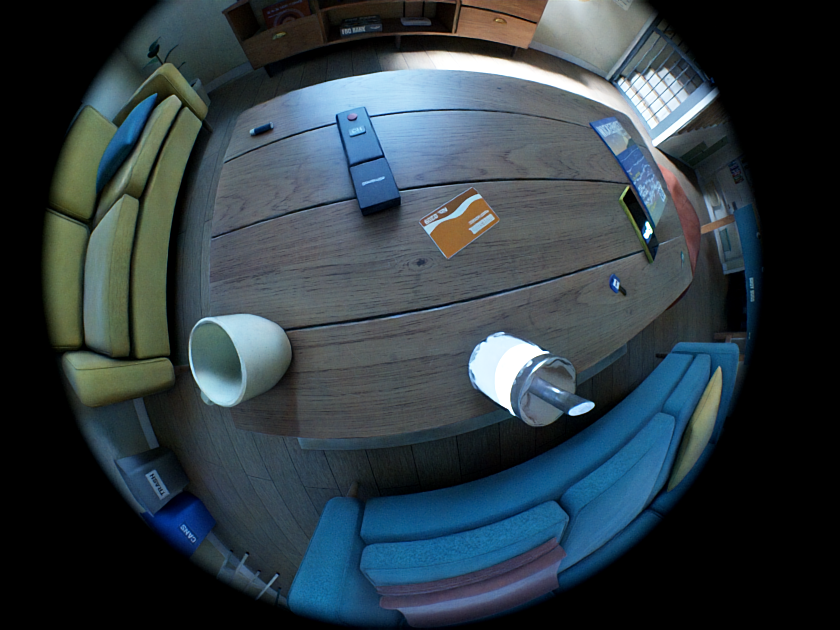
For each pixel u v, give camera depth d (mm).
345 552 189
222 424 551
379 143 235
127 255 331
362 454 561
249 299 218
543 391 115
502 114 273
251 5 440
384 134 259
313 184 244
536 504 265
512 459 549
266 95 860
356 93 278
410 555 183
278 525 436
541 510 218
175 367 501
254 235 232
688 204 393
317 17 627
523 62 965
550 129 273
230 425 554
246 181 247
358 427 194
